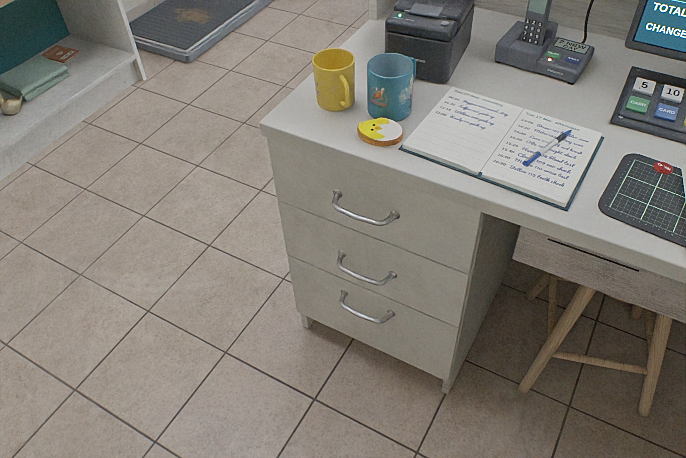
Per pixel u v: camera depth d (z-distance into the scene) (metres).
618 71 1.194
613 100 1.124
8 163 2.191
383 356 1.610
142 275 1.841
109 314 1.741
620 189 0.949
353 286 1.364
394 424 1.473
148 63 2.731
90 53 2.546
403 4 1.158
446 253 1.112
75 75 2.424
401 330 1.387
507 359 1.588
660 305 0.937
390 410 1.500
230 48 2.795
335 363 1.600
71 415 1.519
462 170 0.995
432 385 1.544
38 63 2.392
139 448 1.452
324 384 1.560
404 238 1.146
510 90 1.159
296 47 2.775
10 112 2.220
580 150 1.005
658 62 1.213
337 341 1.649
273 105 2.453
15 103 2.214
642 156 1.003
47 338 1.689
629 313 1.673
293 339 1.658
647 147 1.024
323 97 1.112
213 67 2.681
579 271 0.979
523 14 1.363
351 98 1.126
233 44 2.820
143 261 1.882
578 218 0.912
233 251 1.897
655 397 1.492
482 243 1.116
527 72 1.202
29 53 2.530
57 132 2.342
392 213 1.105
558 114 1.099
